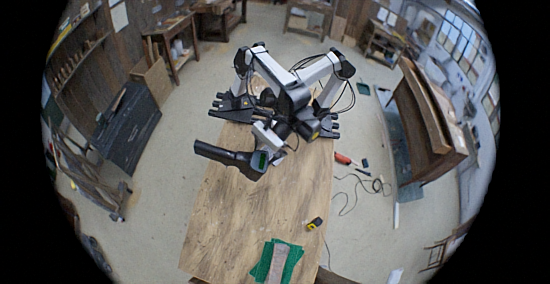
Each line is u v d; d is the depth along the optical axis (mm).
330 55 586
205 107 1822
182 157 1420
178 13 1643
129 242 676
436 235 711
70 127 1125
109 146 835
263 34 3031
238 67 575
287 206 656
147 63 1617
